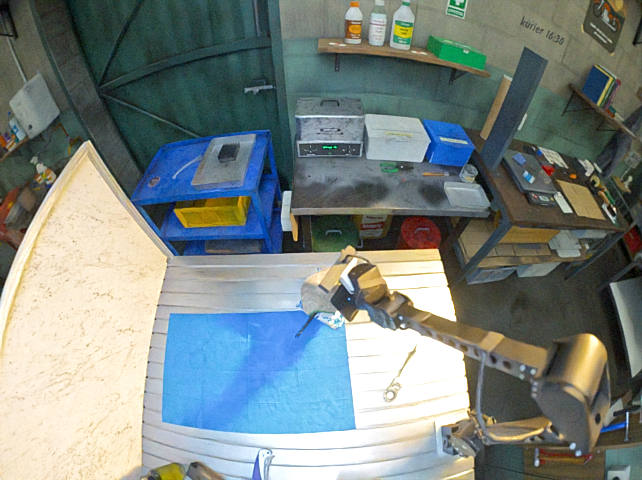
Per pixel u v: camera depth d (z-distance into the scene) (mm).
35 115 638
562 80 813
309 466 516
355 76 1054
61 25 475
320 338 714
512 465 752
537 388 186
